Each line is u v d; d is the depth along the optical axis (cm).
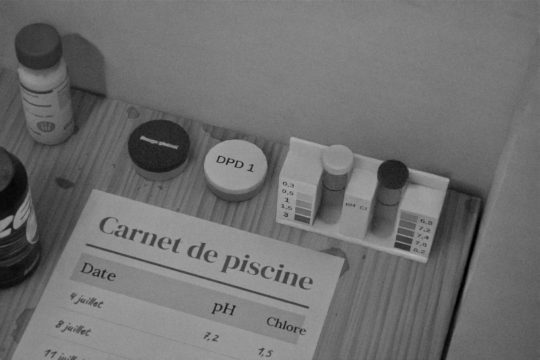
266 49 101.0
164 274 101.4
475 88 97.5
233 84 105.7
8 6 106.3
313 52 99.7
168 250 102.7
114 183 106.4
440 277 102.4
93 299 99.9
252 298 100.5
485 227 90.0
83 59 109.0
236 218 104.9
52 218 104.1
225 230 104.0
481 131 101.2
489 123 100.1
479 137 101.8
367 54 98.0
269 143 109.4
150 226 104.0
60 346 97.4
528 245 85.1
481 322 94.2
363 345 98.7
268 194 106.4
